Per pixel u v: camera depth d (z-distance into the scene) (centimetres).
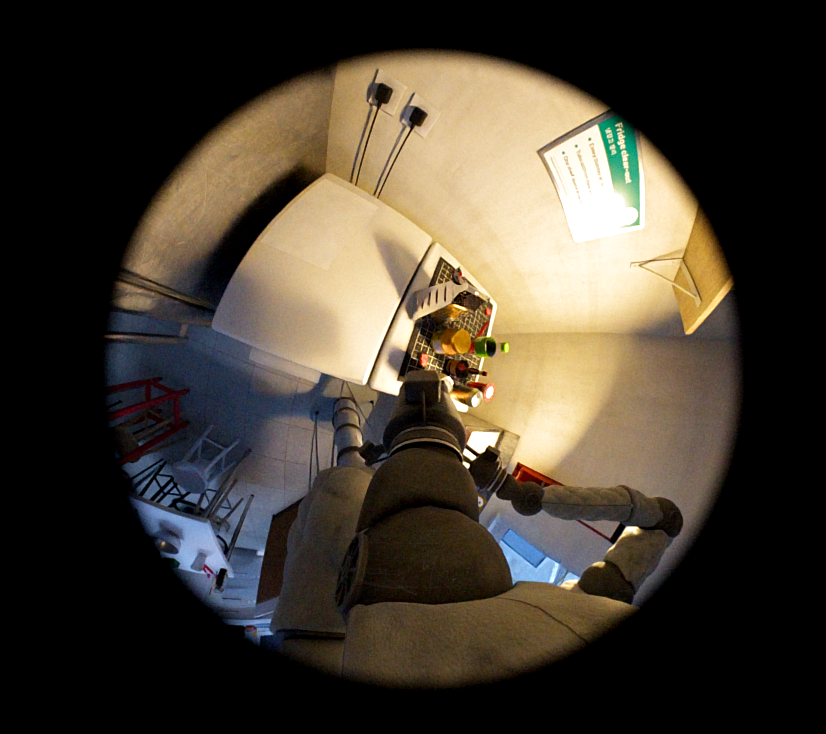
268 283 20.4
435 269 43.7
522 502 18.9
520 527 51.0
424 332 44.7
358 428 64.3
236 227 10.7
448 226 43.8
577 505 13.2
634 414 30.4
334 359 32.2
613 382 42.9
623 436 32.1
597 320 47.6
